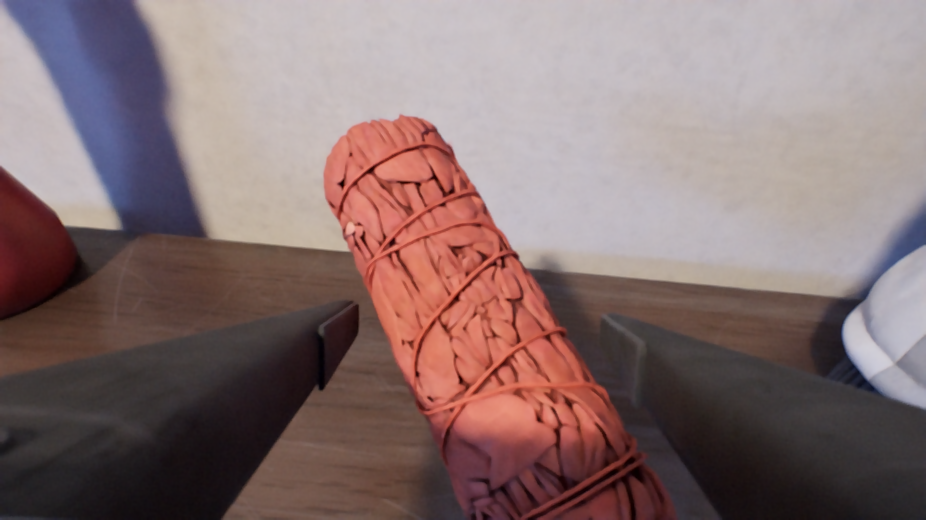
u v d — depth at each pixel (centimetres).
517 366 8.5
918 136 22.4
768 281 28.8
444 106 22.2
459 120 22.7
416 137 11.5
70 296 20.9
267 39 20.6
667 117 22.2
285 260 23.8
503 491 8.0
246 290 22.1
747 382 6.0
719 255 27.6
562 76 21.1
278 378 6.6
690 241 27.0
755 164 23.6
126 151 24.5
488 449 8.0
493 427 8.0
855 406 5.3
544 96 21.7
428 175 10.7
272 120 23.0
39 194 26.5
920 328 14.6
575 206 25.7
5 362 18.3
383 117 22.7
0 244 18.6
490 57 20.7
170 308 20.9
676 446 6.8
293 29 20.3
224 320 20.7
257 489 15.7
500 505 7.9
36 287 20.0
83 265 22.3
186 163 24.8
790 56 20.3
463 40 20.3
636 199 25.2
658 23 19.6
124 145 24.3
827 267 27.9
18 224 19.1
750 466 5.0
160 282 22.0
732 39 19.9
